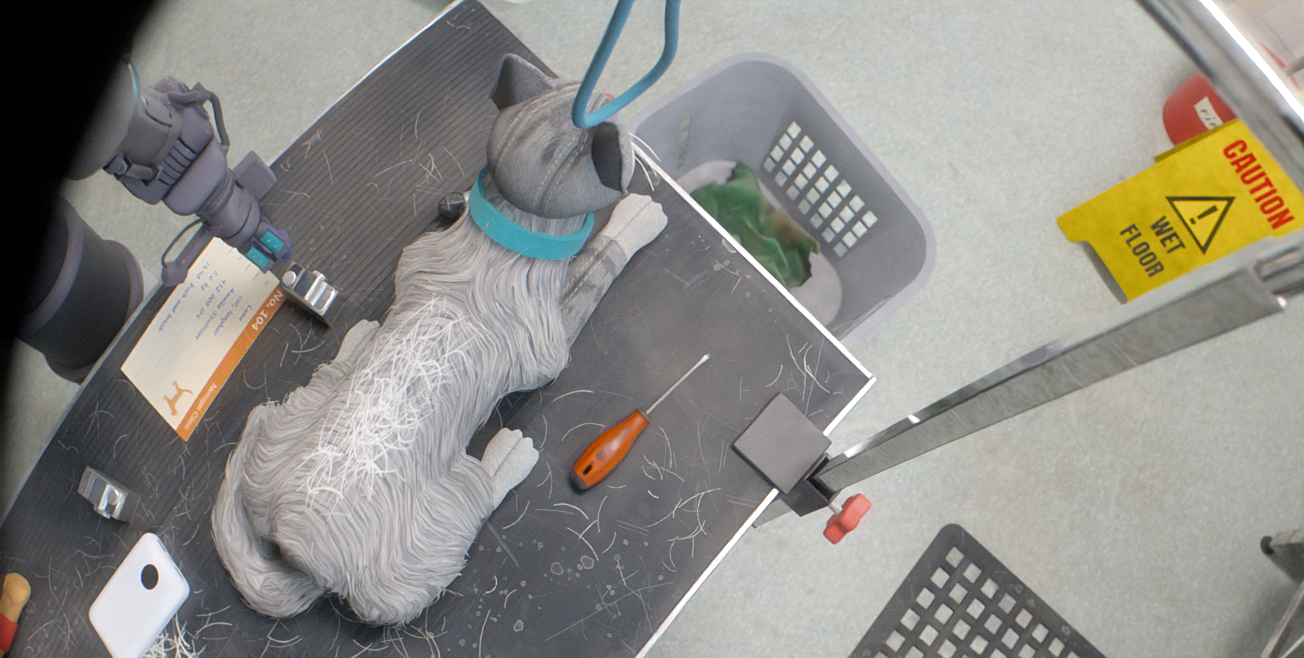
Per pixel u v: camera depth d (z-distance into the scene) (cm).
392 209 56.6
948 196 167.8
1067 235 179.2
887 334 160.6
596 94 46.3
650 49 140.1
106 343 52.7
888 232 141.6
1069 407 177.8
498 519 61.2
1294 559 204.5
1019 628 169.3
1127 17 193.1
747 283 71.4
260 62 101.9
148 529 45.7
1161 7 21.0
